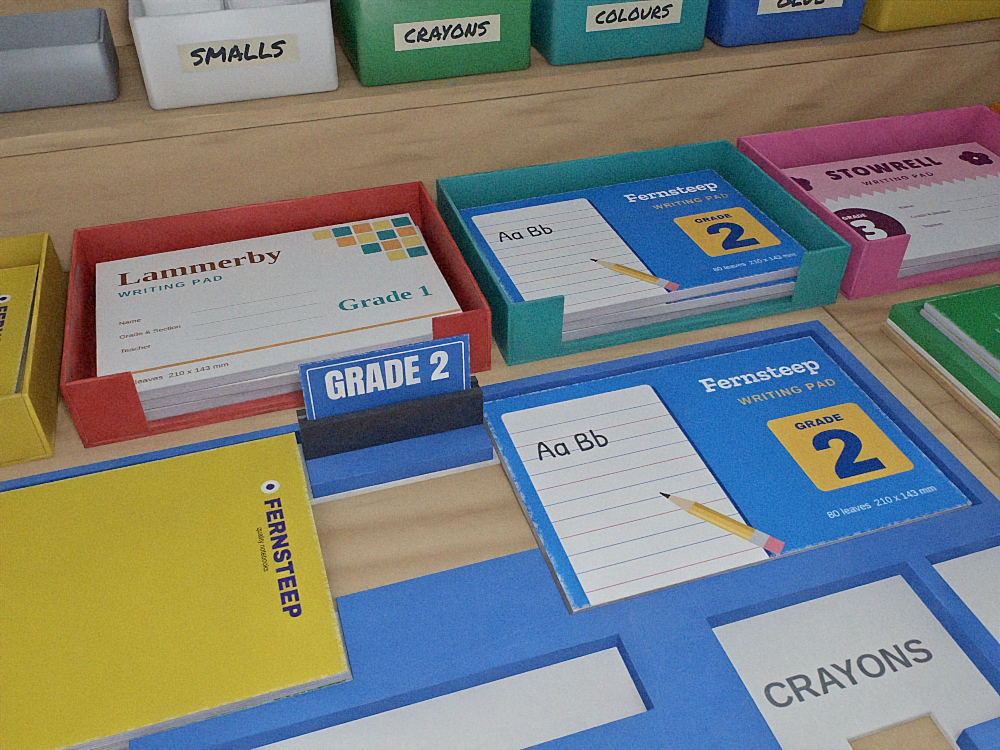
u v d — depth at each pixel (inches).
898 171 28.20
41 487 17.27
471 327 20.48
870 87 29.13
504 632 14.91
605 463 18.12
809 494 17.52
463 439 18.48
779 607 15.75
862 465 18.15
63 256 24.26
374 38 23.84
